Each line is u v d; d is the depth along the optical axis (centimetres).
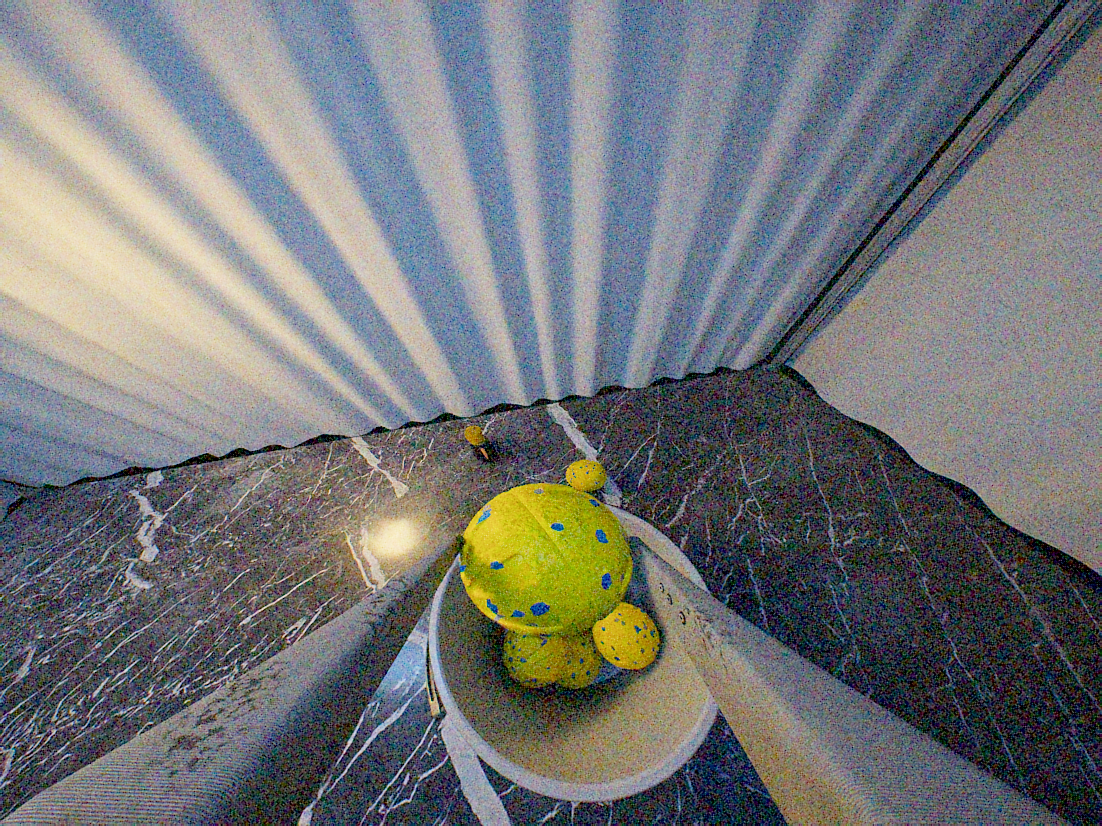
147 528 66.3
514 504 14.1
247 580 56.8
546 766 25.0
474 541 13.7
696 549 54.9
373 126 34.7
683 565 33.7
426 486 68.7
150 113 30.6
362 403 71.8
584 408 82.9
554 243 49.8
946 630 44.5
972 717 38.3
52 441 67.5
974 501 132.8
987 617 45.2
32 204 34.6
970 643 43.3
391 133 35.9
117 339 48.8
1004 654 42.2
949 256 51.9
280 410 72.1
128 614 54.1
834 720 5.0
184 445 76.9
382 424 81.7
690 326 72.5
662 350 76.5
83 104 29.5
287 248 42.4
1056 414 46.0
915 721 38.4
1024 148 43.0
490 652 39.3
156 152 33.3
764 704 5.5
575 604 11.5
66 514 70.5
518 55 32.2
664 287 59.9
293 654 6.4
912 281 57.5
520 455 73.0
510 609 11.6
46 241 38.6
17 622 54.5
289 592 54.8
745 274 62.6
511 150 39.2
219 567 59.0
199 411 67.0
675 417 78.1
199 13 26.9
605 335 69.3
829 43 35.1
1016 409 49.6
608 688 39.7
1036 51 37.9
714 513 59.4
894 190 53.2
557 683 42.6
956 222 50.7
